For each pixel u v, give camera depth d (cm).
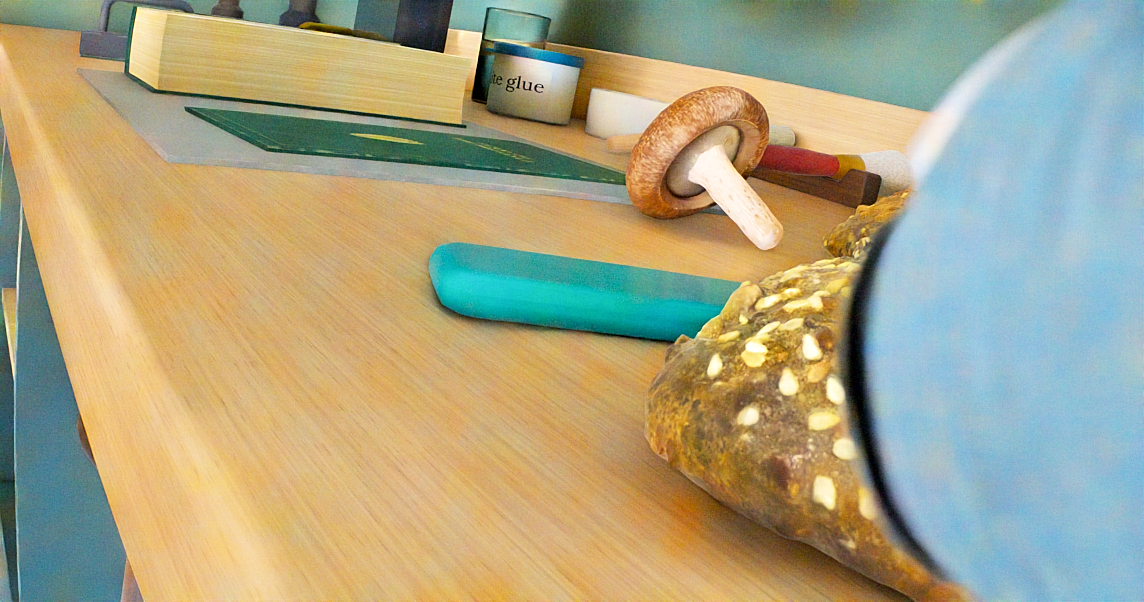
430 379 17.2
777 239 40.5
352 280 22.9
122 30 149.5
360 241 27.3
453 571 11.0
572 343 21.2
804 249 43.7
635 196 40.8
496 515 12.6
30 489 105.1
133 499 15.8
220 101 58.3
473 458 14.3
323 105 63.3
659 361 21.2
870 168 74.6
